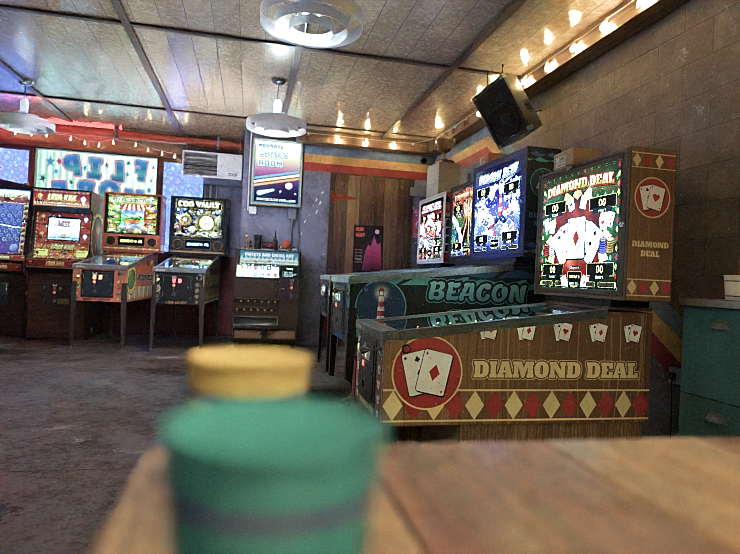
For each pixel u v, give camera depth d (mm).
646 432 3282
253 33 4114
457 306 3348
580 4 3474
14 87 5651
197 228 7082
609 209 2519
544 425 2438
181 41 4318
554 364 2435
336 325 3481
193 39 4270
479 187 3979
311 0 2660
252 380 355
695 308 2372
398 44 4190
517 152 3460
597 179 2617
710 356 2284
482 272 3386
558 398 2439
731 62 2812
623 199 2428
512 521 377
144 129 7130
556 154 3386
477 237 3972
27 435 2873
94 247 6805
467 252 4566
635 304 2536
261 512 181
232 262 7694
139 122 6796
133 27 4105
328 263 6971
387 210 7114
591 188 2660
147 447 2769
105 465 2493
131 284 6153
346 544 197
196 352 405
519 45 4111
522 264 3454
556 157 3062
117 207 6960
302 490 183
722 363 2225
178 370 4904
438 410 2317
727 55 2838
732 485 467
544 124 4603
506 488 437
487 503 405
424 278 3295
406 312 3268
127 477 2363
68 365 4902
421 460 495
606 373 2492
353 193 7017
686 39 3116
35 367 4739
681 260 3076
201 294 6055
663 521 388
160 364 5167
